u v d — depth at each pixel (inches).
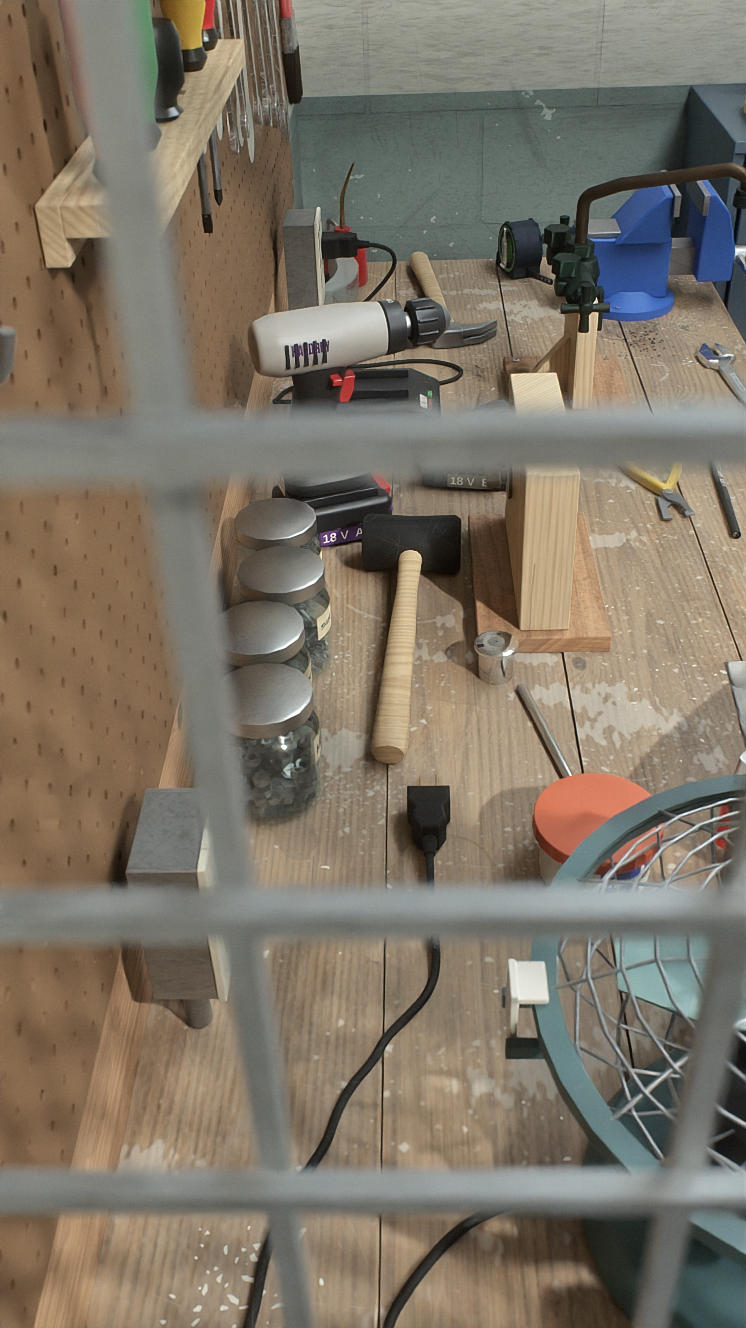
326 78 85.97
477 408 3.45
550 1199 5.72
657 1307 6.62
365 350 46.04
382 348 46.35
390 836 37.01
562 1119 29.35
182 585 3.85
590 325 55.16
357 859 36.30
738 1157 23.62
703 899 4.56
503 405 57.67
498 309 69.79
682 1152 5.71
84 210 22.99
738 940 4.80
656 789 38.22
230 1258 26.95
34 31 23.24
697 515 51.16
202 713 4.16
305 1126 29.43
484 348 65.52
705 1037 5.18
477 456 3.40
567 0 82.71
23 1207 5.86
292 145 83.57
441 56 84.96
